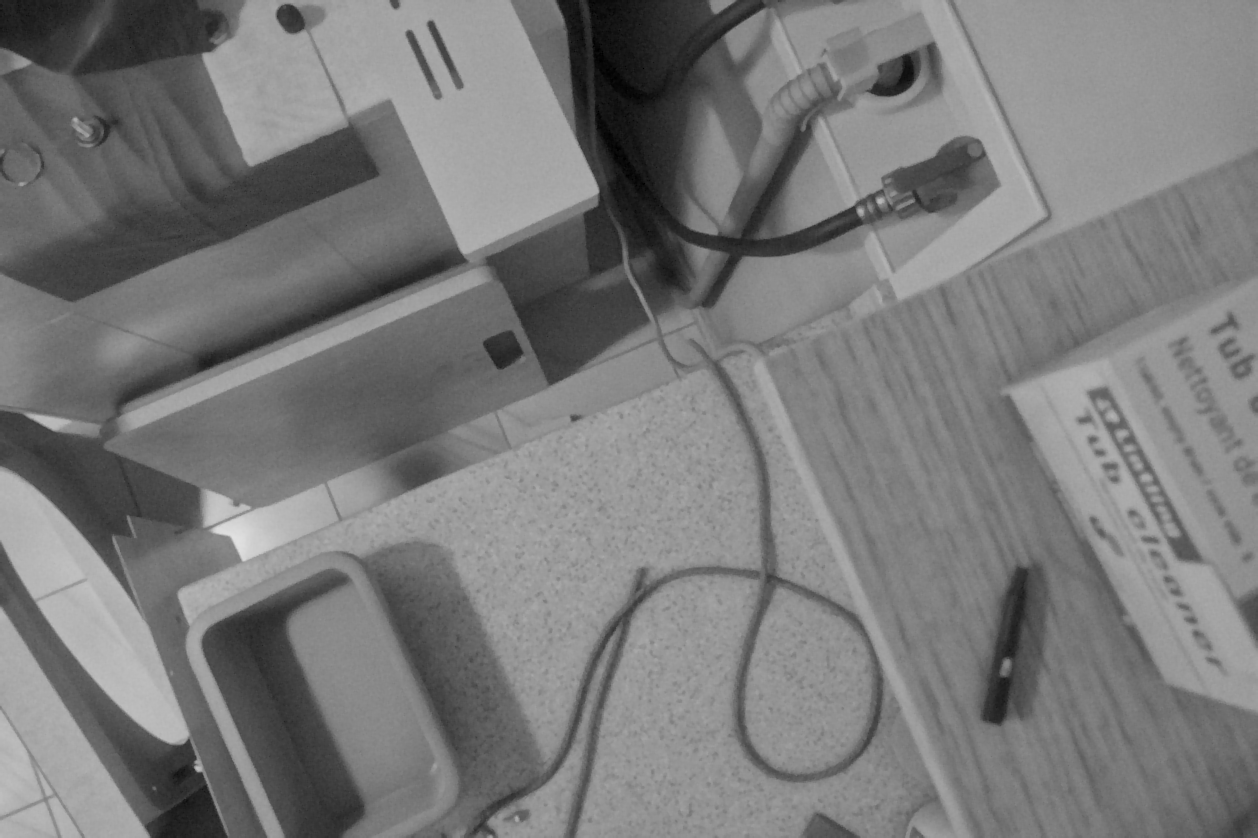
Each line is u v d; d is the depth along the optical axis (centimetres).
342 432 160.4
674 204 162.8
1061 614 34.8
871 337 35.5
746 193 100.2
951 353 35.5
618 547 88.6
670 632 88.1
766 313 130.9
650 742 87.4
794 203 99.6
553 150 82.1
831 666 87.8
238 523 179.5
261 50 85.8
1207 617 28.6
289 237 105.6
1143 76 43.3
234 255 104.2
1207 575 27.5
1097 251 35.7
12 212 84.7
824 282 100.6
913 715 34.7
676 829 86.8
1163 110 43.0
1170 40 40.9
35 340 104.3
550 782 87.2
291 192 93.7
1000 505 35.1
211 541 142.0
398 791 86.7
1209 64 39.4
